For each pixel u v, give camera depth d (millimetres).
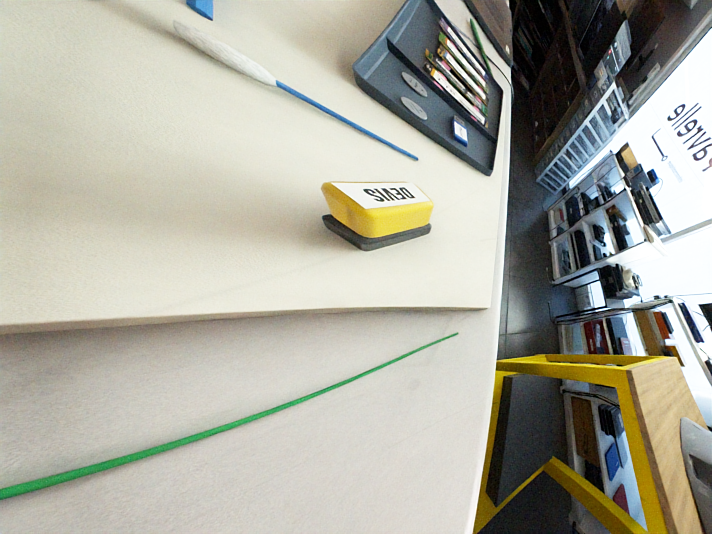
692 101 1508
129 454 99
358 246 133
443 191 204
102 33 128
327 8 207
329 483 117
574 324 1400
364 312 139
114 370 103
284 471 111
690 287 1197
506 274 1252
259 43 161
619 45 1580
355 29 217
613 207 1311
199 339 111
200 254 109
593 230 1482
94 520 97
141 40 133
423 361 150
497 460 691
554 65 2413
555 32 2484
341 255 132
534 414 799
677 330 1192
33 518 94
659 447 326
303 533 112
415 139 207
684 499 321
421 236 168
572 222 1648
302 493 113
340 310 128
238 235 116
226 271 110
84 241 101
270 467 110
